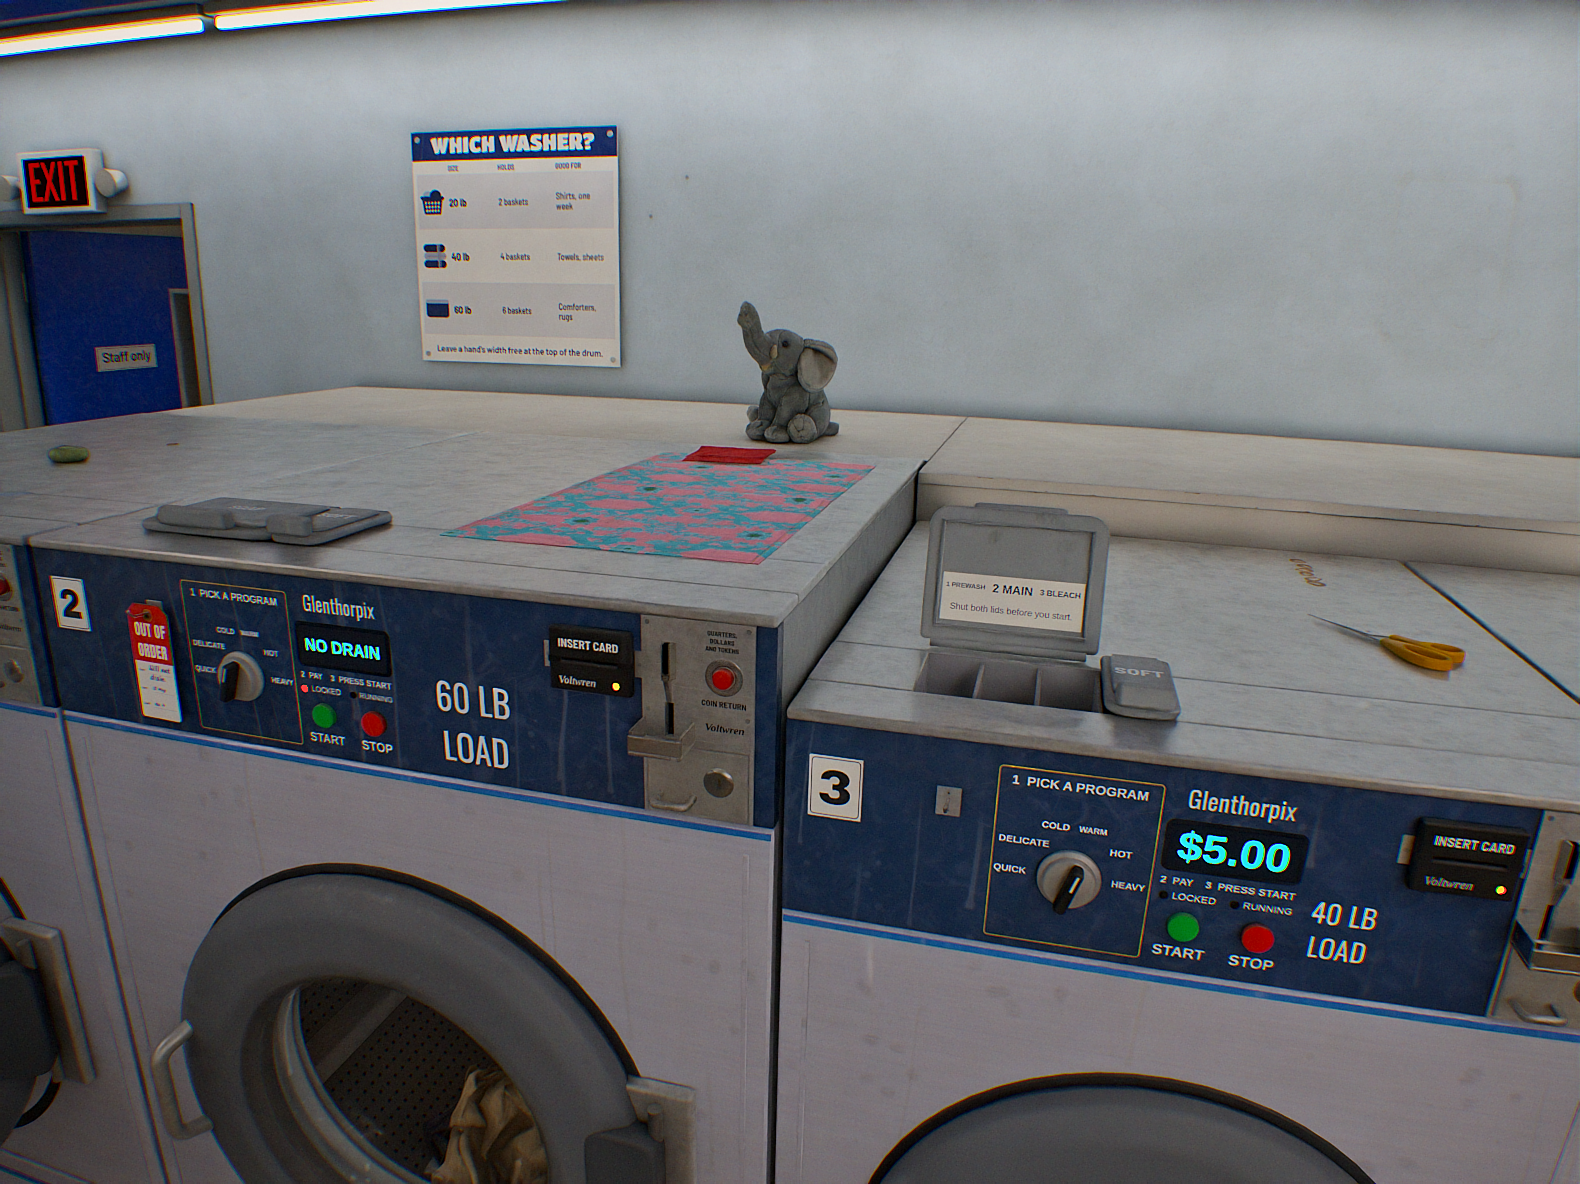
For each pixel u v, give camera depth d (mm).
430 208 2775
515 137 2660
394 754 1055
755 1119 1064
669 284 2681
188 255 3027
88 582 1106
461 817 1054
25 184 3066
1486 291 2204
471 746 1025
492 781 1031
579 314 2748
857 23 2392
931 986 965
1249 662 1068
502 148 2677
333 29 2726
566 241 2702
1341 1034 873
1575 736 890
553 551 1103
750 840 972
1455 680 1028
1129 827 872
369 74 2734
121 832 1200
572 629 947
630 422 2271
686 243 2641
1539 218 2138
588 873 1031
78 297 3586
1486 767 825
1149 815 864
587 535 1174
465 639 994
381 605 1009
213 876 1177
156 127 2948
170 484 1427
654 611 928
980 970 947
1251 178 2269
